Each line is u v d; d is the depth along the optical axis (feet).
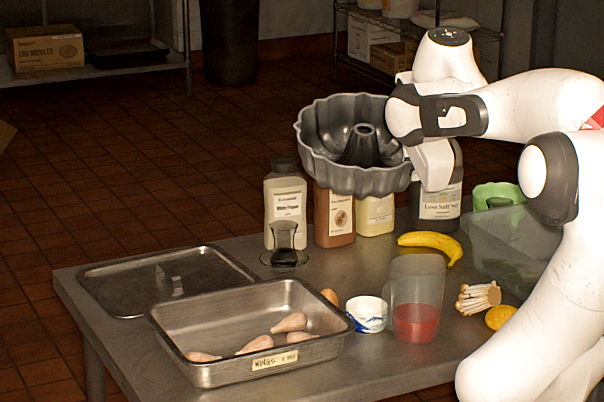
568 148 4.714
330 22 26.329
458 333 6.919
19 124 21.265
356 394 6.345
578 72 5.045
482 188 8.716
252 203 17.366
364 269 7.809
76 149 19.855
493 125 5.361
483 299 7.001
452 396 11.999
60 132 20.792
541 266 7.854
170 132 20.787
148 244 15.863
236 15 23.225
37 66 21.815
